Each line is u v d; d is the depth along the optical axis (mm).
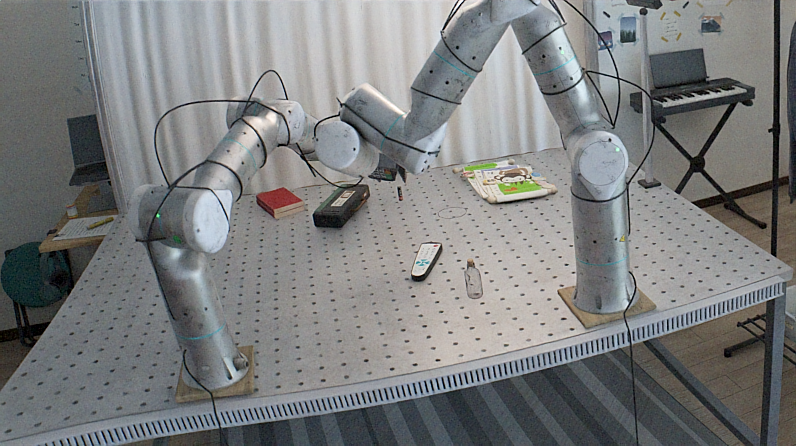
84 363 1131
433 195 2270
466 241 1936
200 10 2043
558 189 2333
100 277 1492
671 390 2531
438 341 1427
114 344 1215
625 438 2240
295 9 2213
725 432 2269
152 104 1994
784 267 1764
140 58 1950
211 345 1127
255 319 1427
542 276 1743
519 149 2687
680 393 2511
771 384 1810
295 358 1297
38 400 1006
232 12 2102
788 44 4451
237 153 1256
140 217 1056
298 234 1918
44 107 2348
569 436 2245
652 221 2074
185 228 1054
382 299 1590
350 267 1742
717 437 2236
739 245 1901
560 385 2552
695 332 2941
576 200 1521
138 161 1979
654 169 4075
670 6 3971
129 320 1319
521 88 2661
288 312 1481
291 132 1450
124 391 1069
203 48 2064
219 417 1077
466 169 2452
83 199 2300
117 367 1138
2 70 2234
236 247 1790
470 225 2044
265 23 2164
